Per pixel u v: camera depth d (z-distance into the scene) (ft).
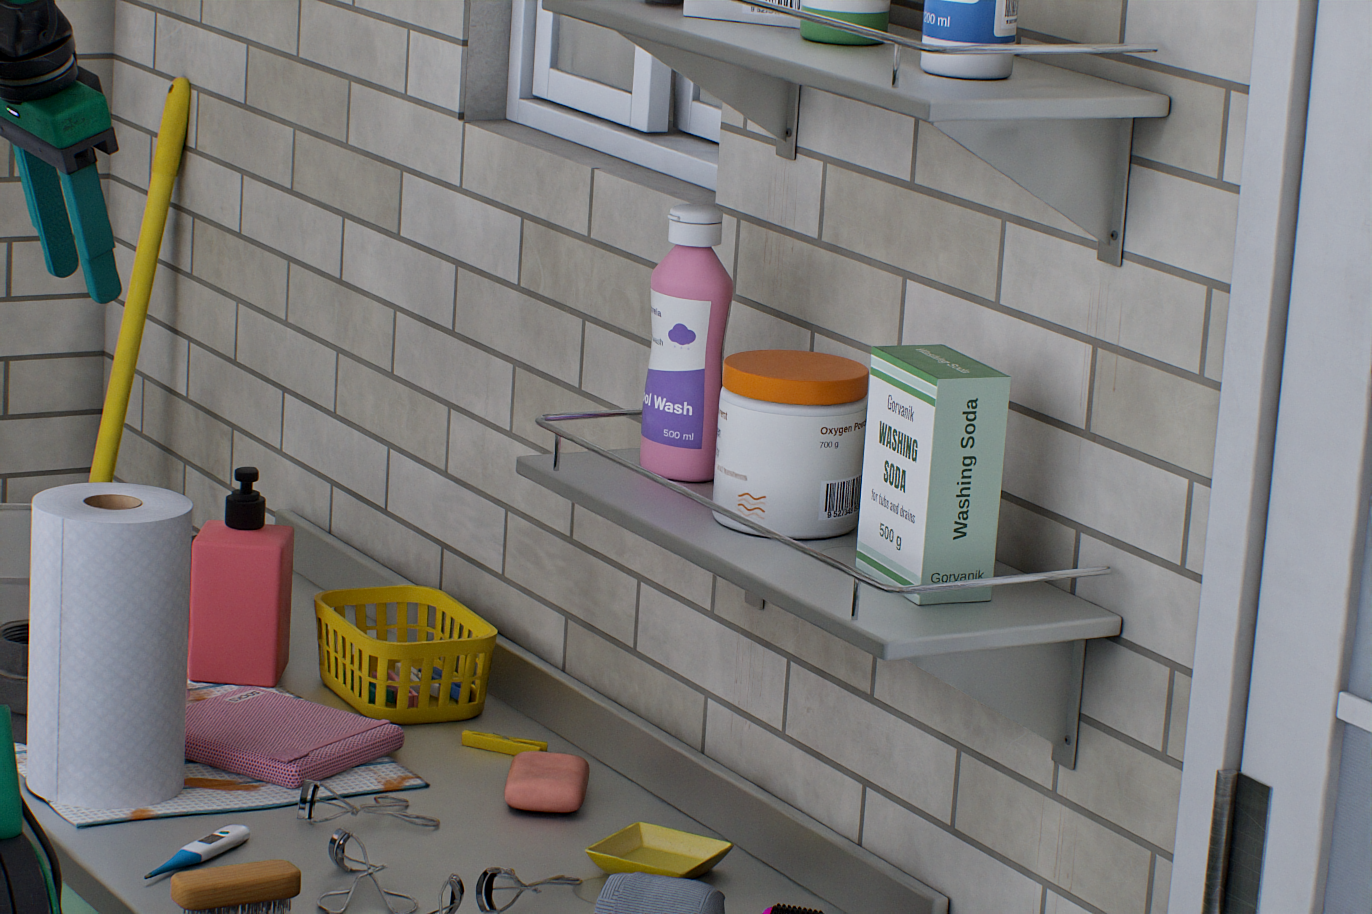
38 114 9.303
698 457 9.339
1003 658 8.495
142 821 9.743
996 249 8.766
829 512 8.894
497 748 10.473
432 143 11.189
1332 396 7.814
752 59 8.432
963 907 9.058
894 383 8.483
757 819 9.748
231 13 12.372
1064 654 8.579
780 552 8.779
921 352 8.544
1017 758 8.827
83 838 9.589
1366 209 7.682
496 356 10.929
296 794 10.000
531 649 10.863
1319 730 7.918
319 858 9.564
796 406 8.817
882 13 8.622
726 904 9.429
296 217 12.039
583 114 10.818
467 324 11.072
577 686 10.556
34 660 9.796
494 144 10.855
